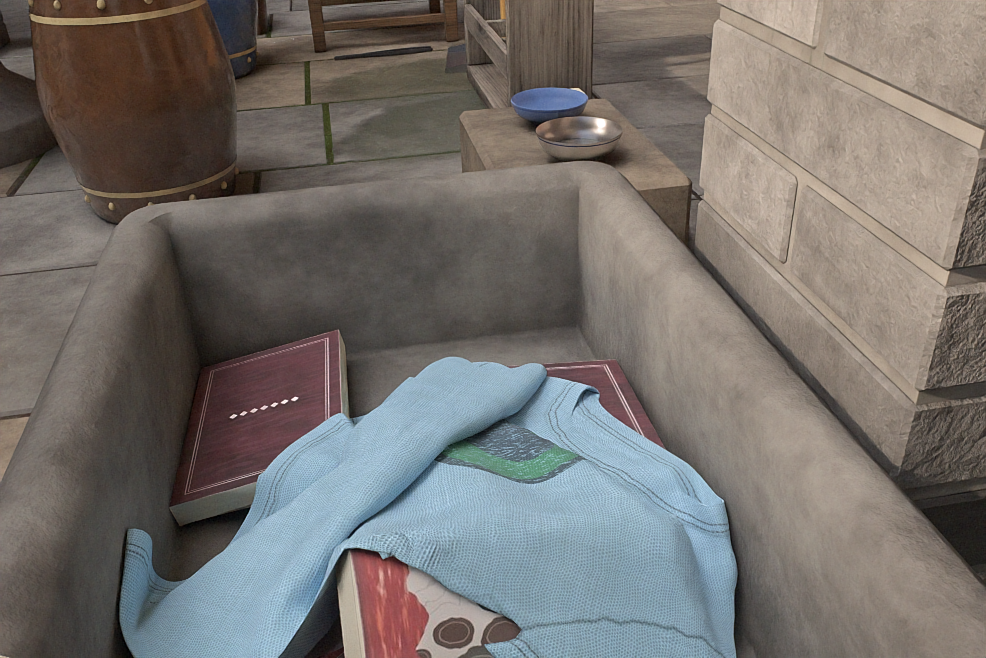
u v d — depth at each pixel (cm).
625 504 50.2
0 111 195.2
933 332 41.6
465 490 51.5
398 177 181.4
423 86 238.9
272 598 46.7
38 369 123.1
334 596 44.7
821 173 49.2
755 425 49.8
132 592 50.4
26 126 197.5
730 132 60.5
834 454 45.2
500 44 192.0
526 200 80.3
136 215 75.7
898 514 41.4
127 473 54.5
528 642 43.6
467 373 67.2
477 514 47.0
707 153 64.4
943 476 46.7
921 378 42.9
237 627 49.0
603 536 48.0
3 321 135.3
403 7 333.1
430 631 41.6
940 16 38.3
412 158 190.5
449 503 50.7
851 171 46.3
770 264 57.5
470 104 223.4
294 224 77.4
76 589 43.4
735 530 54.3
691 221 157.5
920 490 47.2
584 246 81.5
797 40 50.6
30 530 42.6
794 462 46.4
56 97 150.1
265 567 52.3
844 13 45.3
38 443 48.5
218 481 65.1
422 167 185.9
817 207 50.2
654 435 62.7
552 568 45.8
